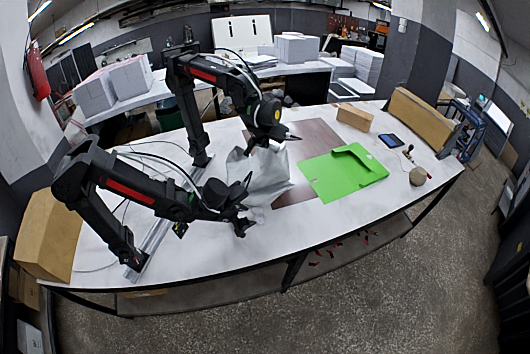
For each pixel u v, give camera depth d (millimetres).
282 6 4318
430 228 1411
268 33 4486
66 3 1578
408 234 1414
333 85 2966
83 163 223
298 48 1661
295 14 4470
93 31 3131
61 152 1204
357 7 4530
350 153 852
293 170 789
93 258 516
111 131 1794
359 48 3184
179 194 418
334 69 3051
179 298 1004
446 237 1303
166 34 4108
